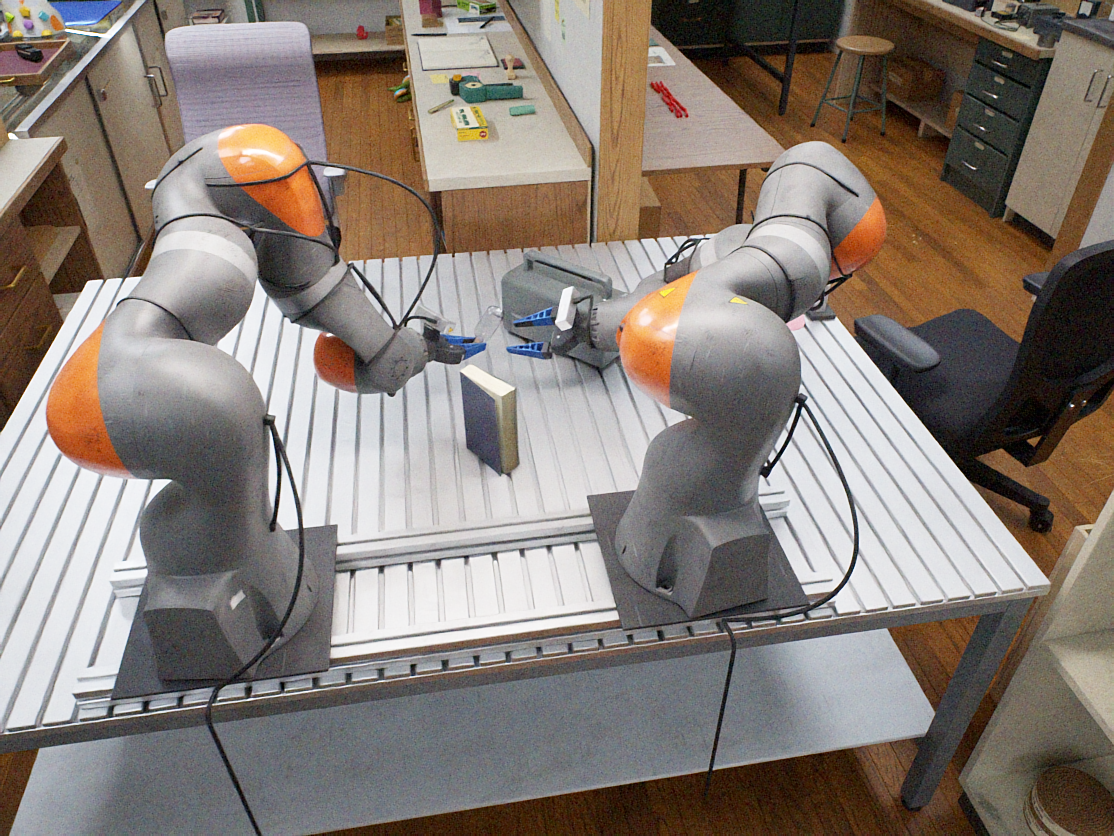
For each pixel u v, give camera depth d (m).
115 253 3.020
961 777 1.738
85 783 1.605
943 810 1.803
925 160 4.722
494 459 1.543
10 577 1.359
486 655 1.242
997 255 3.819
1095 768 1.751
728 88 5.751
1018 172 3.938
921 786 1.733
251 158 1.199
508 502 1.497
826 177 1.289
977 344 2.323
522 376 1.802
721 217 4.134
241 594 1.134
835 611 1.314
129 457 0.975
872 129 5.117
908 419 1.686
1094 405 2.158
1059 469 2.669
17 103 3.207
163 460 0.982
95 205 2.883
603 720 1.711
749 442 1.100
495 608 1.310
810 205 1.247
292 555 1.224
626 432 1.653
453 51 3.123
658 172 2.639
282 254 1.308
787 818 1.790
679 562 1.236
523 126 2.528
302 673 1.165
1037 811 1.621
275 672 1.164
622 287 2.106
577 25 2.319
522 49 3.197
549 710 1.729
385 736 1.683
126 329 1.020
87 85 2.934
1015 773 1.742
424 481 1.540
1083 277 1.757
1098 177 3.094
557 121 2.563
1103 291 1.802
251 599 1.154
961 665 1.539
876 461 1.585
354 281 1.433
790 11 6.164
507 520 1.405
